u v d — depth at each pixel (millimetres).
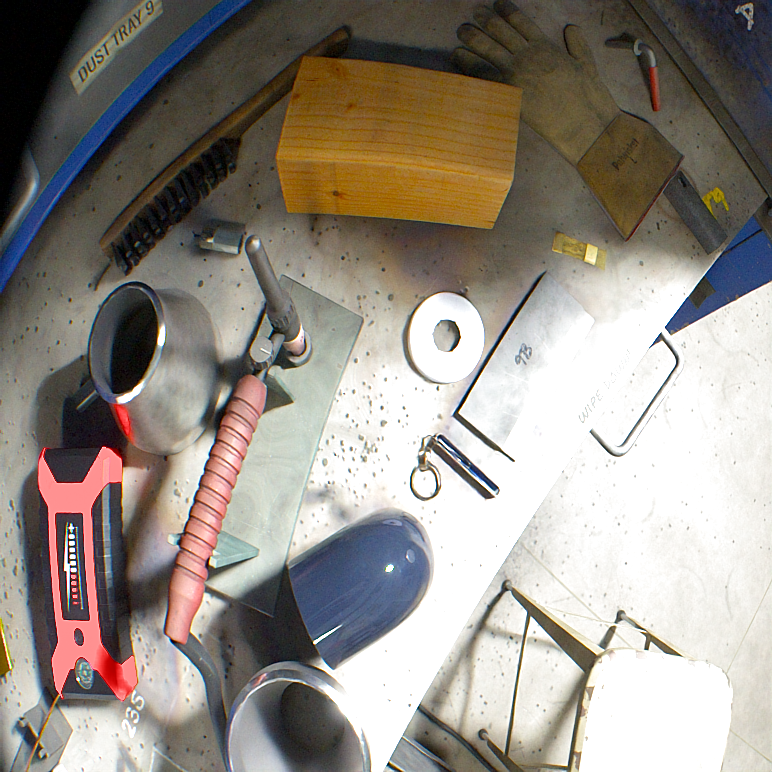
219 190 255
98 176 158
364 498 360
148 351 224
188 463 256
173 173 207
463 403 417
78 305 165
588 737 786
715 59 554
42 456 130
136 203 185
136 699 206
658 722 874
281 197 297
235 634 279
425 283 392
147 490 228
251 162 273
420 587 323
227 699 268
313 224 321
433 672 392
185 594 179
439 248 399
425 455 390
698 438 1679
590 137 472
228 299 274
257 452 292
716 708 952
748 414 1817
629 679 840
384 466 372
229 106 247
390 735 362
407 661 378
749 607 1798
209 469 202
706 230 560
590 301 497
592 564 1436
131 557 215
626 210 500
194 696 247
